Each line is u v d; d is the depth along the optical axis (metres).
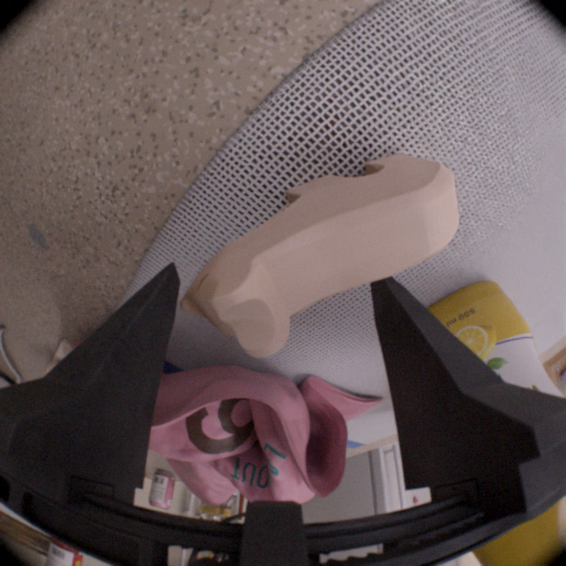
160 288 0.080
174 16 0.064
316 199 0.090
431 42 0.067
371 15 0.064
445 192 0.067
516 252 0.128
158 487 0.521
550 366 1.109
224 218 0.127
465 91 0.078
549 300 0.153
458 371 0.054
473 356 0.058
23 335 0.213
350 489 0.912
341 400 0.218
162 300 0.082
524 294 0.150
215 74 0.084
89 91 0.081
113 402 0.057
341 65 0.081
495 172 0.101
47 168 0.103
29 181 0.106
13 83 0.064
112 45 0.068
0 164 0.094
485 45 0.061
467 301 0.134
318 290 0.083
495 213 0.115
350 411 0.231
